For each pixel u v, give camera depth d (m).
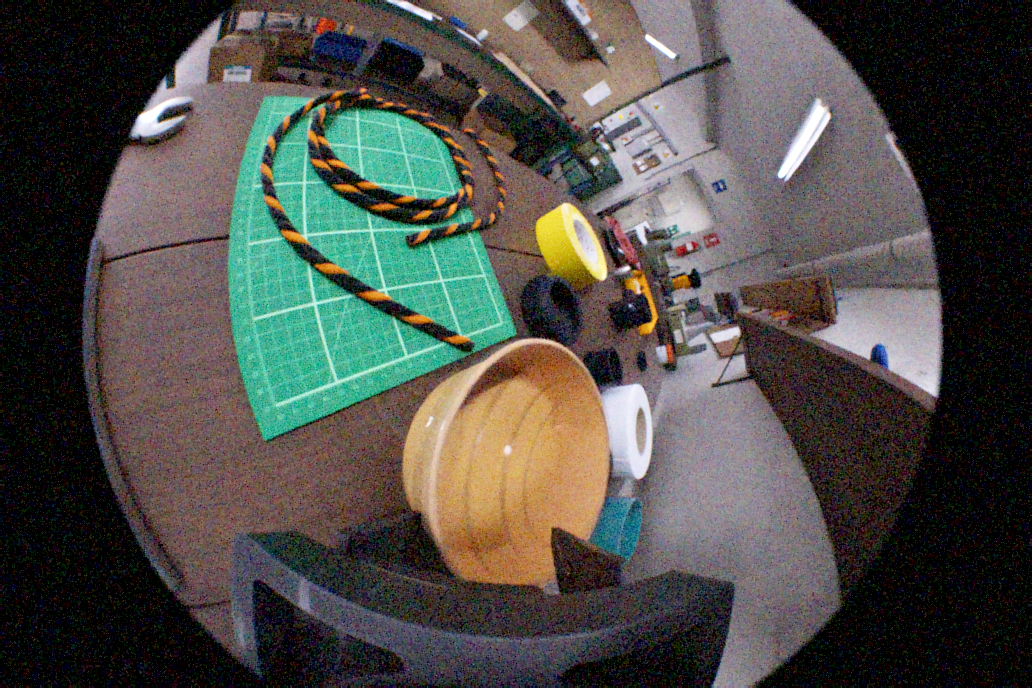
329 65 0.550
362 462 0.108
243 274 0.074
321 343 0.107
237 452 0.055
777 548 0.076
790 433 0.210
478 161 0.271
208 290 0.057
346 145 0.132
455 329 0.181
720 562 0.119
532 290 0.243
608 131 2.878
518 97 1.307
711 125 1.700
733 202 2.112
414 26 0.515
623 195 3.264
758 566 0.076
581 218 0.359
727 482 0.238
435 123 0.212
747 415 0.366
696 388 0.656
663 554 0.181
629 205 5.044
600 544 0.155
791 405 0.216
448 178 0.216
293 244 0.096
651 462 0.407
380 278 0.144
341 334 0.117
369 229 0.143
